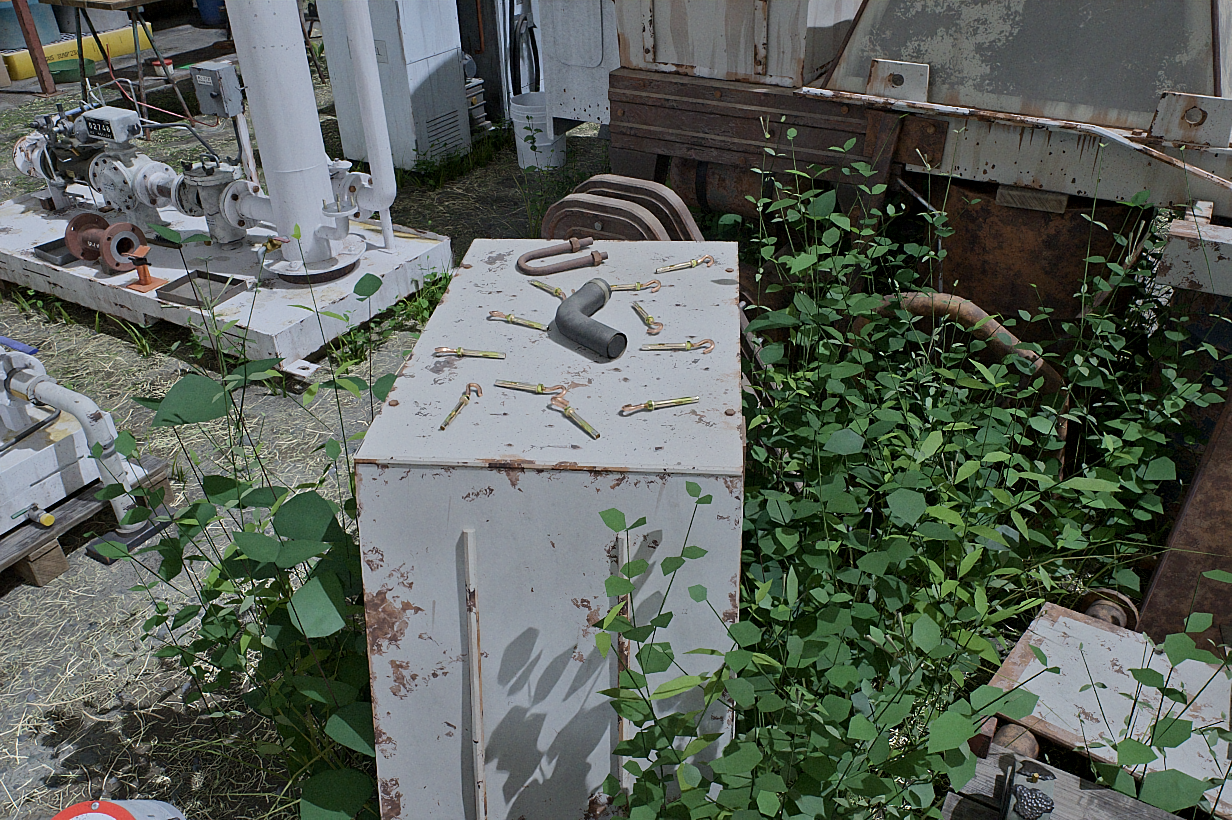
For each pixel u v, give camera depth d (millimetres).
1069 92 2239
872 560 1160
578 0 3750
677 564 1283
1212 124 2066
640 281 1830
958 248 2581
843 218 2008
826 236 1640
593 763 1470
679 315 1708
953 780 1216
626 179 2648
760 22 2552
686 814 1331
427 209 4922
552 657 1435
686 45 2708
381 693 1468
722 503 1335
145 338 3816
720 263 1889
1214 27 2051
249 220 3930
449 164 5254
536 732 1473
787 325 1911
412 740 1490
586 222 2591
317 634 1452
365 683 1961
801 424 2018
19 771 2121
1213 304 2374
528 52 5987
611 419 1433
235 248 4054
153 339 3807
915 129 2437
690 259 1873
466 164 5368
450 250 4063
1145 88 2159
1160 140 2128
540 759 1488
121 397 3442
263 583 1623
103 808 733
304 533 1649
